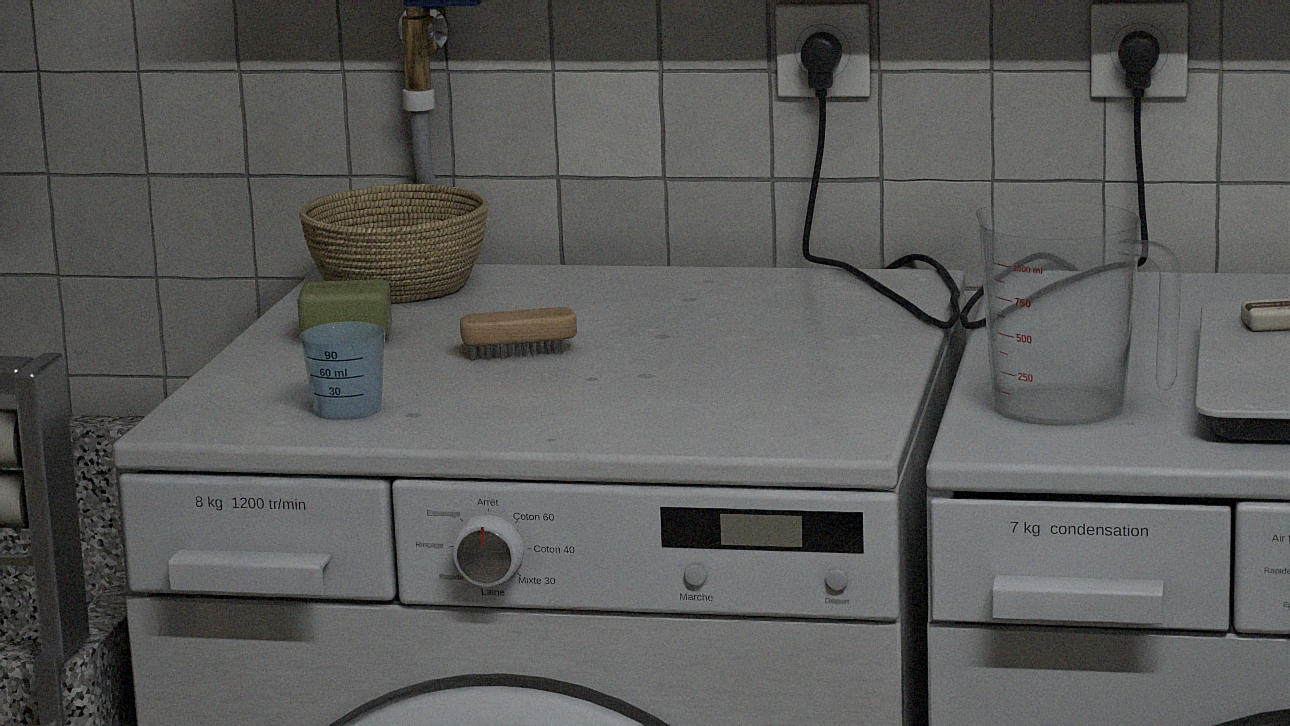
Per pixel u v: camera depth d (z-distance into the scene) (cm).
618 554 222.2
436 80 277.0
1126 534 214.4
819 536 218.8
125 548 229.9
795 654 222.3
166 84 282.1
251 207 284.0
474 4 270.4
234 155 282.8
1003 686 219.9
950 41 267.0
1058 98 266.6
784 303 259.1
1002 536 216.2
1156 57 260.8
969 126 268.8
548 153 276.9
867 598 219.5
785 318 254.5
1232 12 261.6
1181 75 263.2
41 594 228.5
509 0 273.5
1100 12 262.9
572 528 222.3
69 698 232.4
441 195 273.9
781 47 269.2
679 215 276.3
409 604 227.6
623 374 240.3
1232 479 212.0
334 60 278.3
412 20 271.5
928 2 266.3
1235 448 216.6
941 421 226.0
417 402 235.0
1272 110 263.3
